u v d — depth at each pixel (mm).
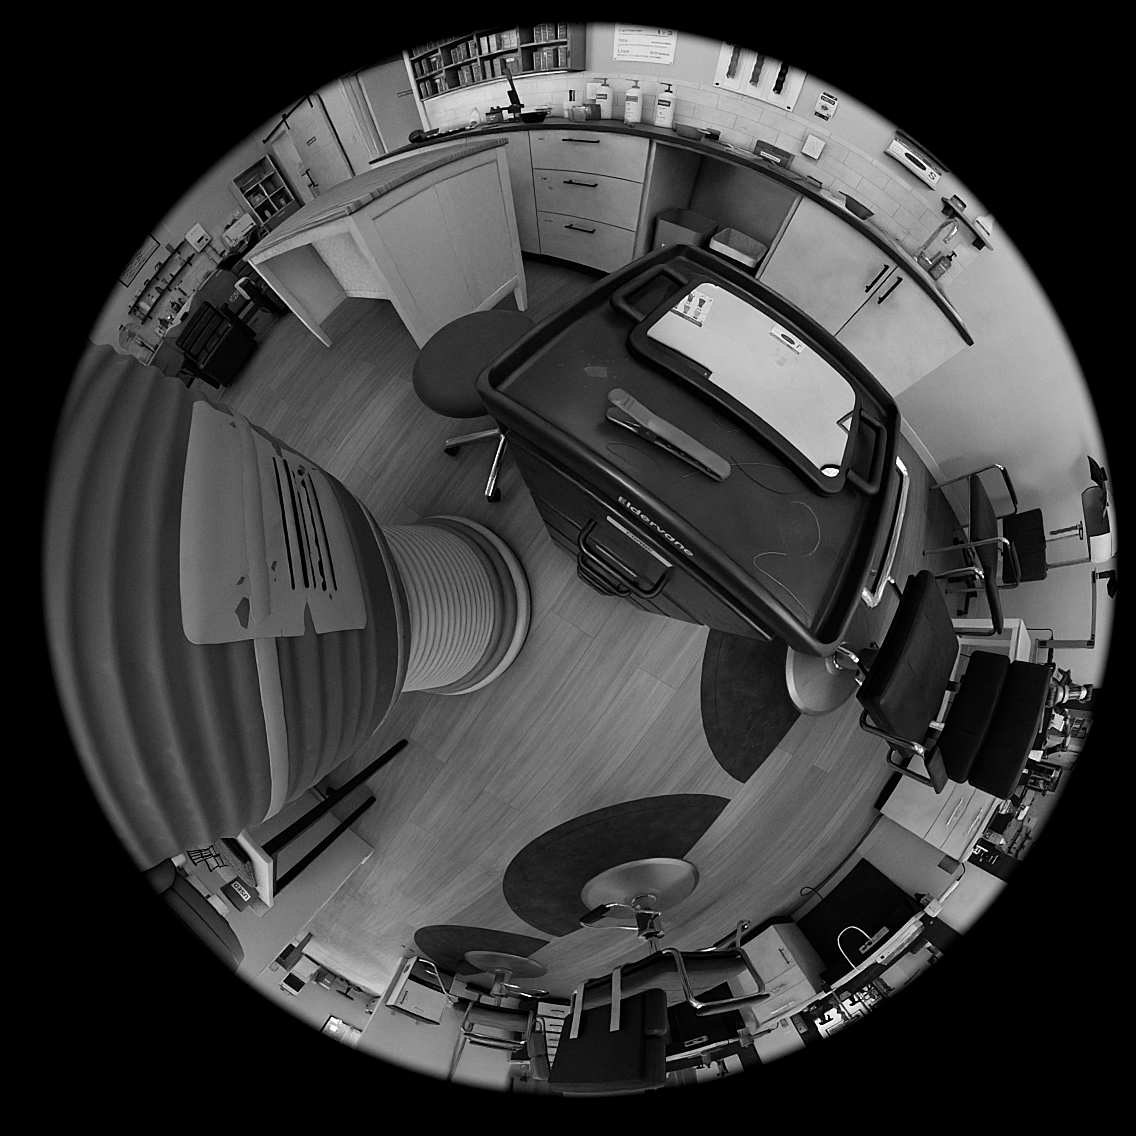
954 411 680
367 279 864
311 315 918
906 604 587
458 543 769
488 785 947
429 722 975
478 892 860
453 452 1050
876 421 220
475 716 981
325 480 280
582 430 237
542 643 1012
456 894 852
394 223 376
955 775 246
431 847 895
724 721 969
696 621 429
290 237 273
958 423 699
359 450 1096
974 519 670
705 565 219
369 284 905
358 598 263
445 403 566
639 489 205
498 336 566
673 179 562
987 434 527
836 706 954
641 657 1007
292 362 1189
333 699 201
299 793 158
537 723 980
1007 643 417
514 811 933
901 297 351
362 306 1225
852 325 613
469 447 1090
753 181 481
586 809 937
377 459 1089
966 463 791
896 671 488
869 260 335
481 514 1061
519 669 1002
